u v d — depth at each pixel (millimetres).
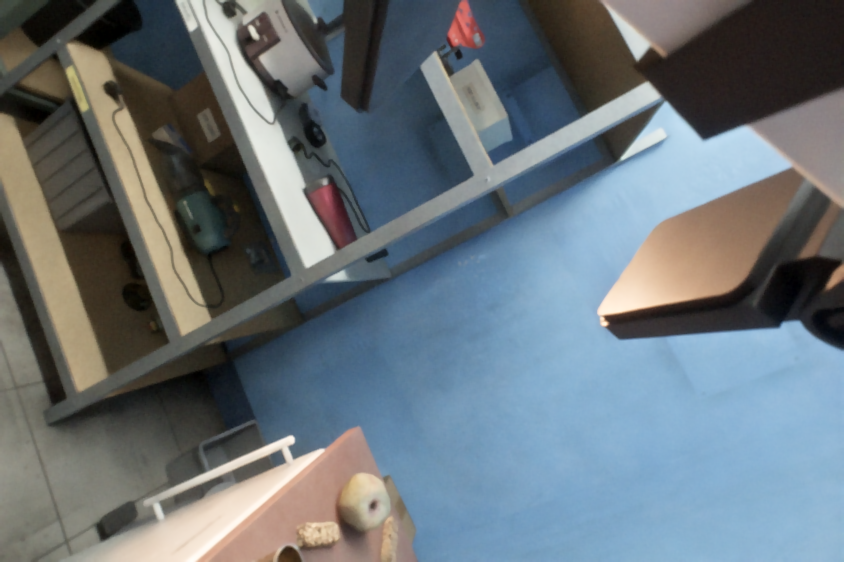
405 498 1569
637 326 92
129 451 1381
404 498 1570
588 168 1407
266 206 1042
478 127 1160
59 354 1209
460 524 1517
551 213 1444
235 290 1377
